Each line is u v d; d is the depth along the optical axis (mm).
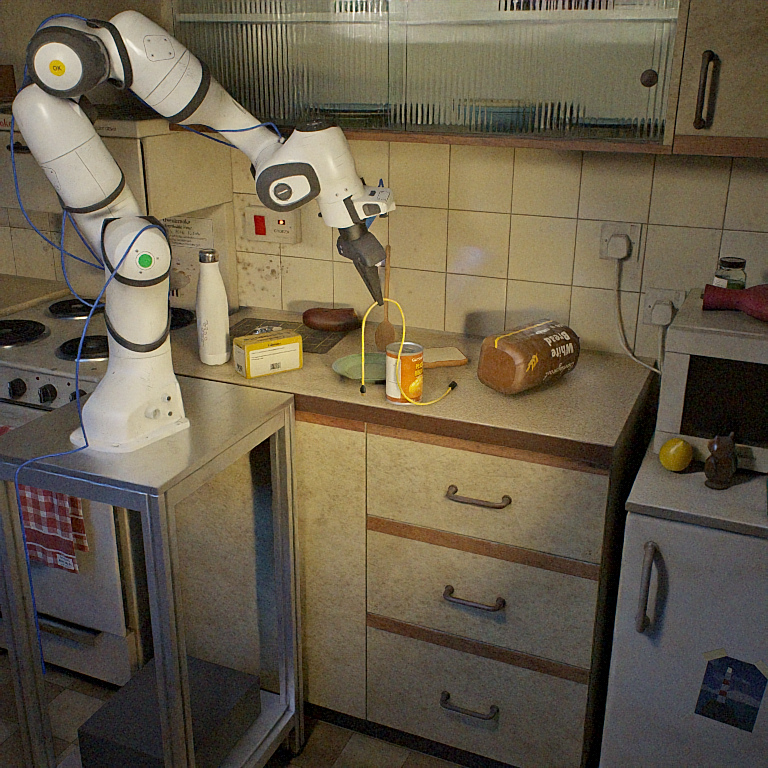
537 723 1937
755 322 1690
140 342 1627
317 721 2271
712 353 1636
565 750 1930
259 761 1966
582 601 1798
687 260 1988
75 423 1714
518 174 2075
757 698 1617
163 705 1630
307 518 2009
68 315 2446
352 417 1840
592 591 1782
